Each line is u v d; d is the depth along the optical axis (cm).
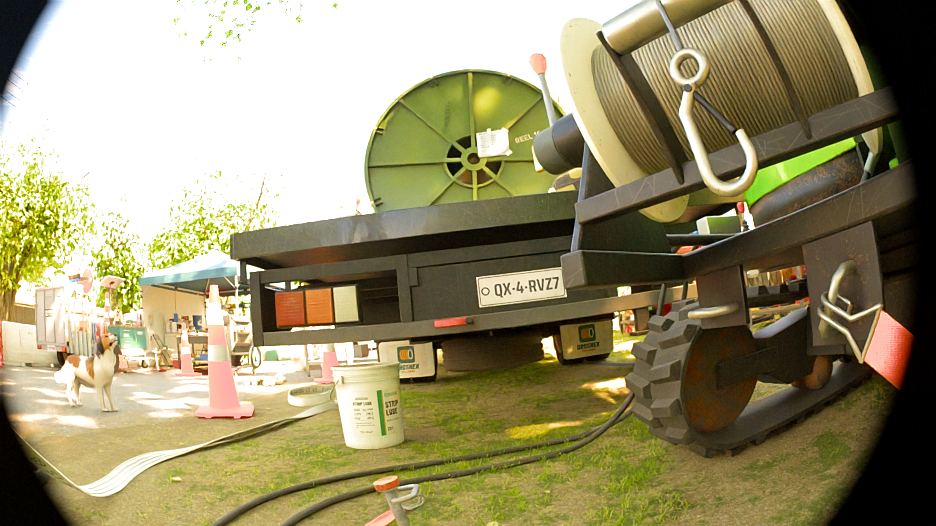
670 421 96.7
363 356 673.3
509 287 179.5
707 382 99.2
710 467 85.8
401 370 397.4
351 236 178.8
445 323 174.5
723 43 32.3
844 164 60.8
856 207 25.5
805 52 25.7
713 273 50.9
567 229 217.1
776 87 30.2
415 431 199.0
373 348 1258.7
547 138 61.2
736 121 36.1
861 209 24.8
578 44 47.3
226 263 847.8
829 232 29.8
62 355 519.8
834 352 83.5
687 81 25.8
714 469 83.6
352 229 179.4
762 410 101.6
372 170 469.9
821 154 67.4
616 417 133.9
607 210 42.5
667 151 34.9
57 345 442.5
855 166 57.5
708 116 37.5
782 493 55.2
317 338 178.1
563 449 131.5
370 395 171.4
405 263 182.1
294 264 233.8
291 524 82.7
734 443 86.6
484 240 223.2
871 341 21.1
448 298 180.5
